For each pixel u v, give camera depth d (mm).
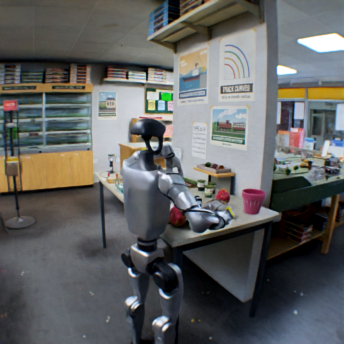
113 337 1442
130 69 5255
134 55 4296
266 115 1546
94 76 4931
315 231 2594
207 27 1902
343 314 1521
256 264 1779
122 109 5347
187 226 1298
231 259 1920
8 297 1664
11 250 2376
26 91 4008
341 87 4989
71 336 1403
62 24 2574
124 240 2840
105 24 2696
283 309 1688
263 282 2059
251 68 1596
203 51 2035
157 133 1010
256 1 1460
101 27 2793
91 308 1702
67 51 3790
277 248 2264
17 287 1809
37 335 1355
